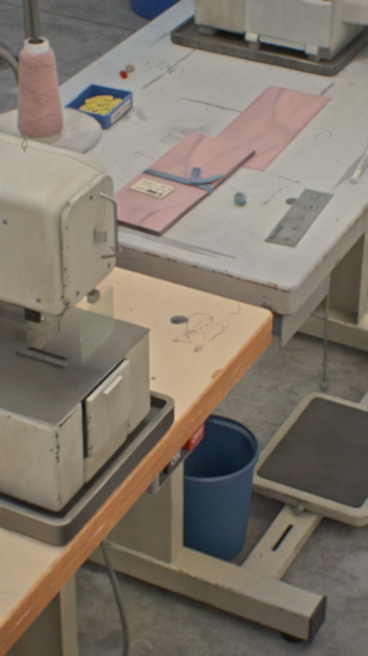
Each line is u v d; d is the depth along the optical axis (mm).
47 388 1431
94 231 1373
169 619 2421
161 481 1665
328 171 2065
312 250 1890
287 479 2613
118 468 1486
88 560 2534
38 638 2208
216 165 2053
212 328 1743
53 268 1346
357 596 2467
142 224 1922
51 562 1414
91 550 1479
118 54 2389
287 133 2158
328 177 2051
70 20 4481
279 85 2296
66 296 1363
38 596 1399
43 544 1434
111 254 1393
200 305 1783
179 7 2554
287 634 2378
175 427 1591
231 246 1897
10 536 1443
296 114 2210
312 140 2143
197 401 1628
